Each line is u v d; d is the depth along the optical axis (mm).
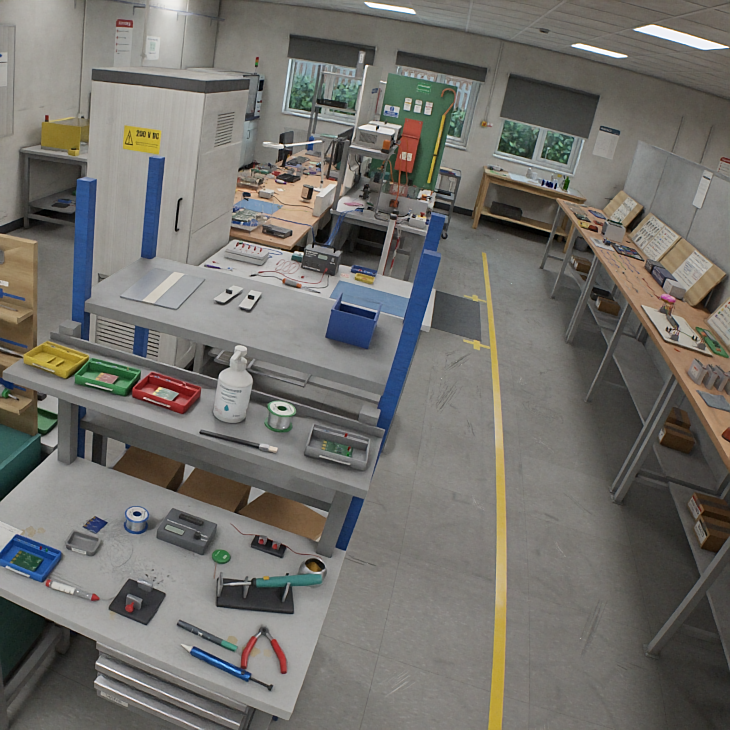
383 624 2369
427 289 1199
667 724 1918
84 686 2060
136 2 6819
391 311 3027
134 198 3207
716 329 3232
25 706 1971
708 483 2967
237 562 1470
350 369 1376
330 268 3372
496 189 8481
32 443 1732
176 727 1366
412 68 8225
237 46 9161
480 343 4795
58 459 1747
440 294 5666
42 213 6534
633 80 6965
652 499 3157
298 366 1400
